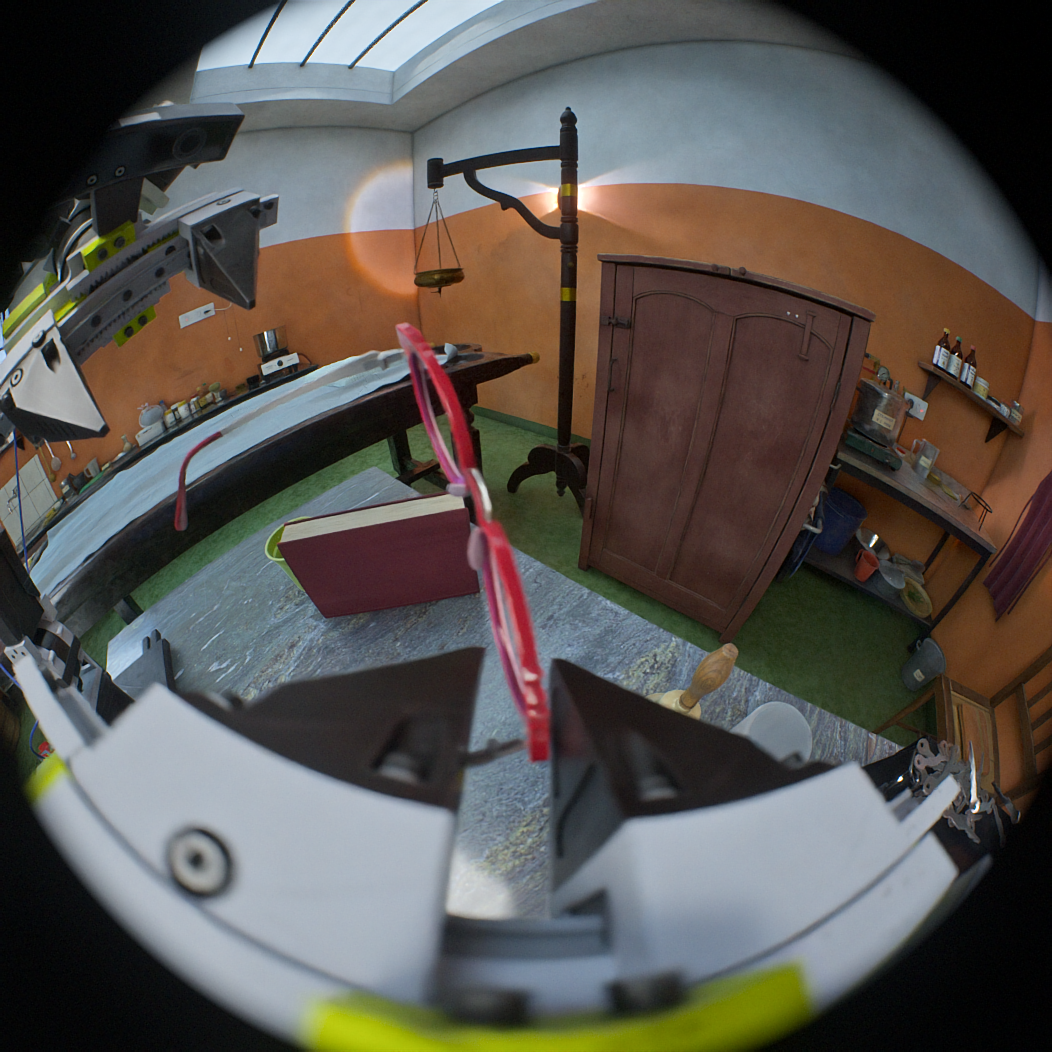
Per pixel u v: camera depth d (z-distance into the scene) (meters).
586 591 0.455
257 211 0.082
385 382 0.973
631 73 0.642
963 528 0.579
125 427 1.117
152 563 0.523
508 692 0.342
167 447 0.820
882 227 0.517
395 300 2.510
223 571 0.463
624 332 0.859
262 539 0.536
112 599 0.414
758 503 0.849
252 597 0.424
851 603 1.212
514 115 1.155
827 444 0.627
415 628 0.406
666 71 0.547
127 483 0.606
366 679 0.054
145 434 1.190
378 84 0.816
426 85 0.874
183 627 0.354
